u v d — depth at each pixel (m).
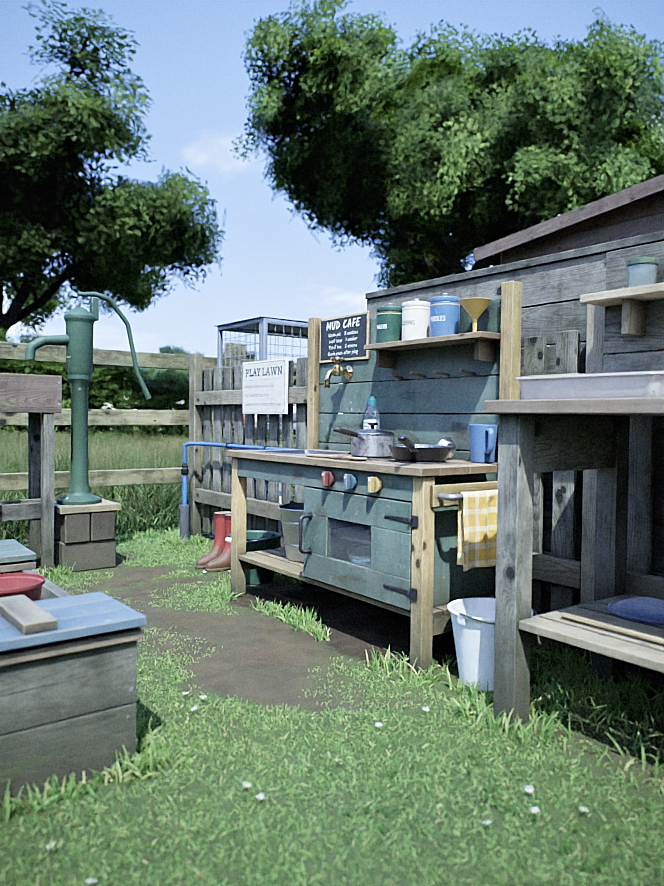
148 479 4.102
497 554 1.666
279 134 15.714
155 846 1.172
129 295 23.246
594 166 12.986
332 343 2.893
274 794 1.335
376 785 1.371
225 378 3.844
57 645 1.326
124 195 13.459
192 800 1.311
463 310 2.338
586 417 1.792
